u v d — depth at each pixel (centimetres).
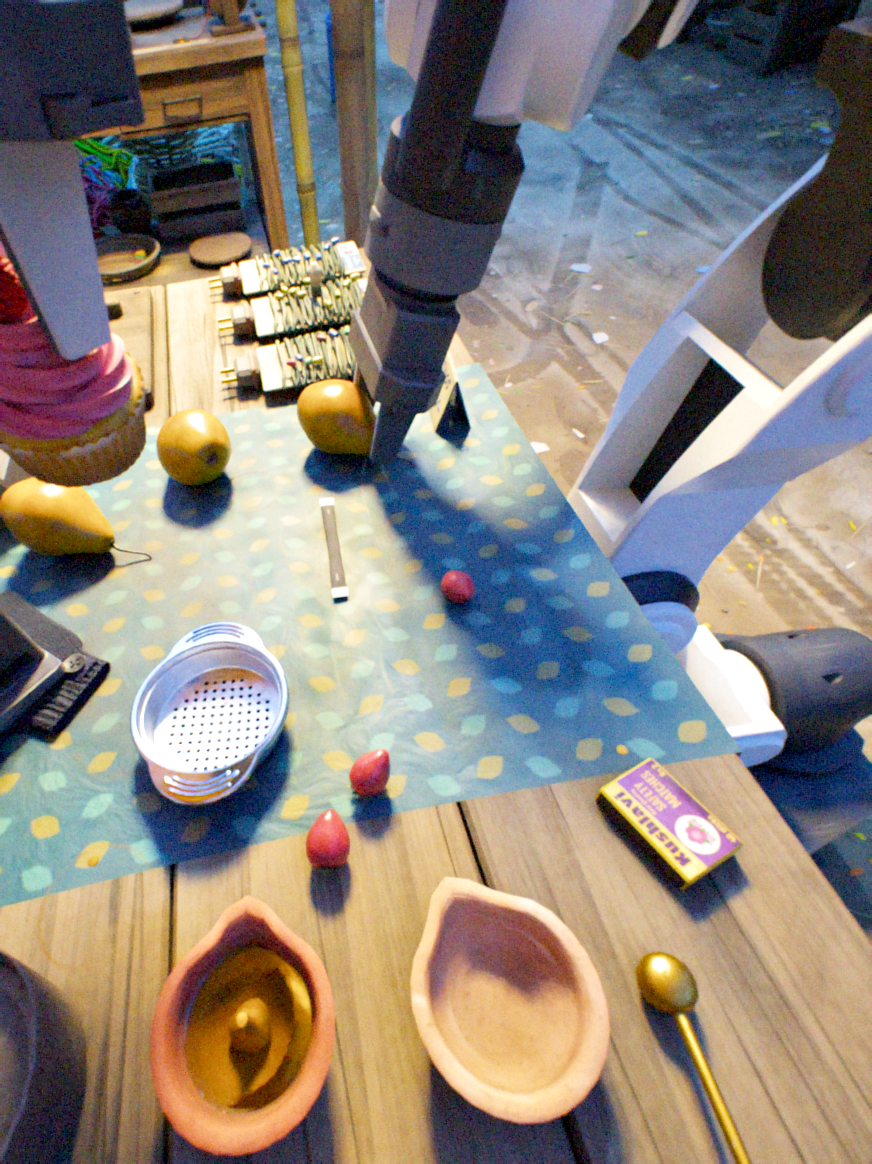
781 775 98.8
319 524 50.5
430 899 31.8
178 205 226.7
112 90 16.0
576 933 30.4
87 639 45.1
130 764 38.3
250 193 300.7
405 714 38.4
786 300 48.5
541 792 34.6
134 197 239.6
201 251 217.4
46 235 19.4
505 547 46.6
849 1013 27.9
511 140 38.5
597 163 305.0
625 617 41.5
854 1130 25.8
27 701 40.0
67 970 31.7
